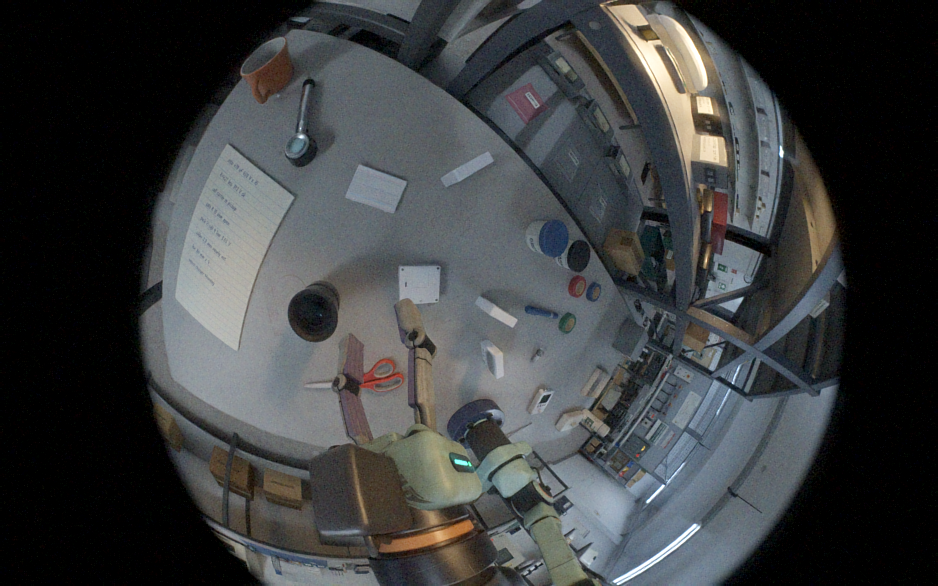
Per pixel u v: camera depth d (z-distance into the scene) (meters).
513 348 0.548
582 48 0.841
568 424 0.907
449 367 0.461
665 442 2.332
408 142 0.252
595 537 1.973
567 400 0.886
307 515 0.817
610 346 0.926
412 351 0.098
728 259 2.288
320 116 0.155
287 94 0.092
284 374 0.261
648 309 1.663
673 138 0.191
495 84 0.391
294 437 0.295
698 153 0.238
